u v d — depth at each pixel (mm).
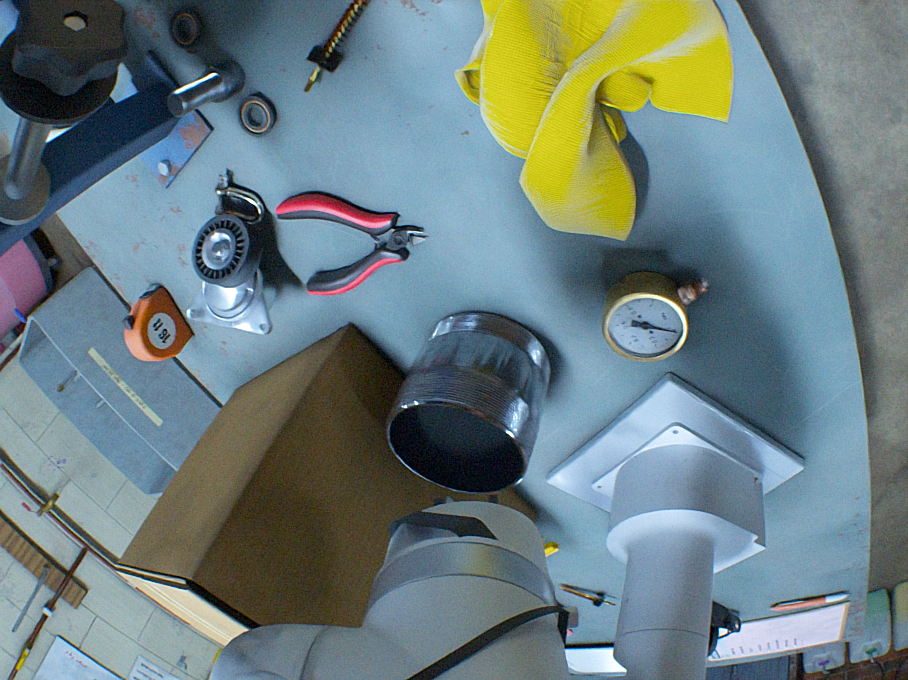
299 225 427
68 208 512
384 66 319
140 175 443
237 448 421
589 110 243
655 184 318
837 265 302
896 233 973
